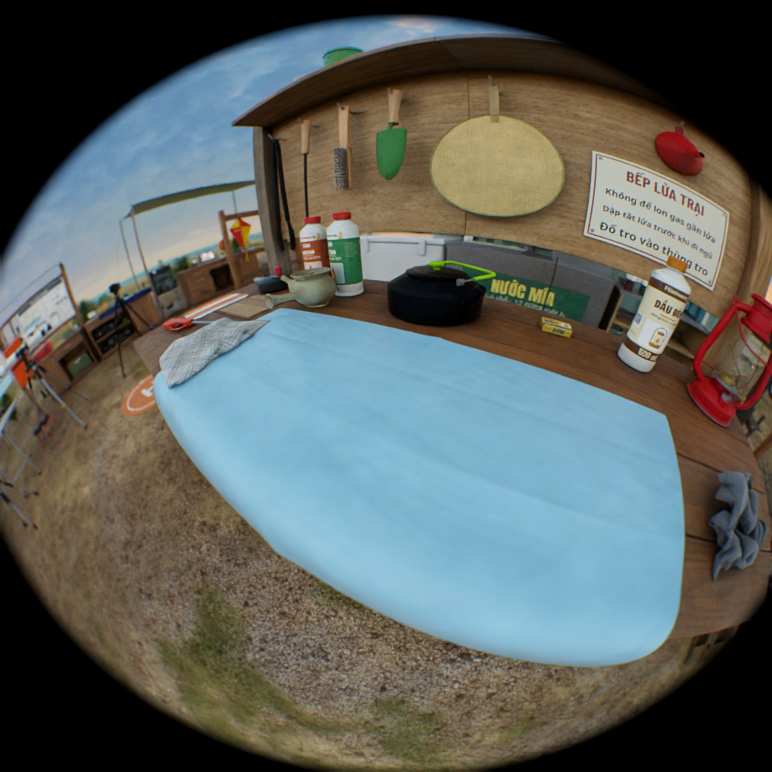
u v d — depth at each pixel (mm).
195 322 468
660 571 93
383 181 424
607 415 240
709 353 279
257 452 202
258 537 809
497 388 278
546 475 188
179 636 340
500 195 321
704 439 191
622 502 156
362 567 135
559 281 1370
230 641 415
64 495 599
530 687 283
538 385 283
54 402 1411
